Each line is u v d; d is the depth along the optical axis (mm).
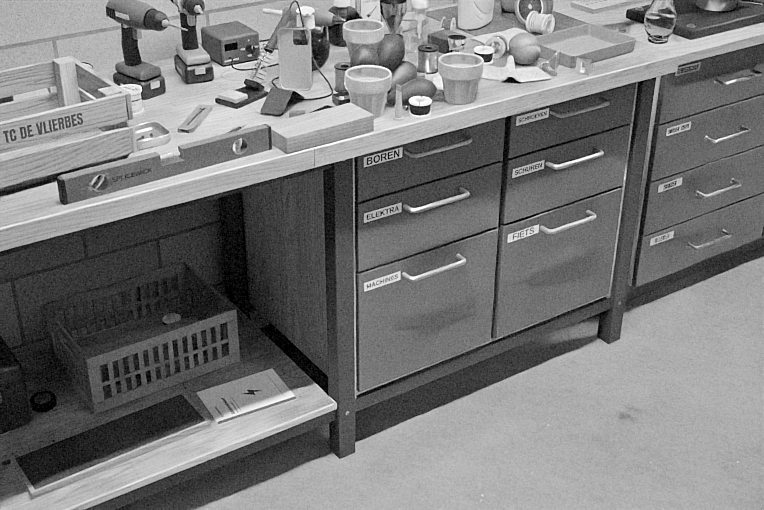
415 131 2339
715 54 2978
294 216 2663
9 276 2703
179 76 2580
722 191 3248
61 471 2373
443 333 2748
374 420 2855
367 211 2427
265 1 2789
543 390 2976
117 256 2857
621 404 2921
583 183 2814
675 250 3306
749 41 3041
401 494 2602
